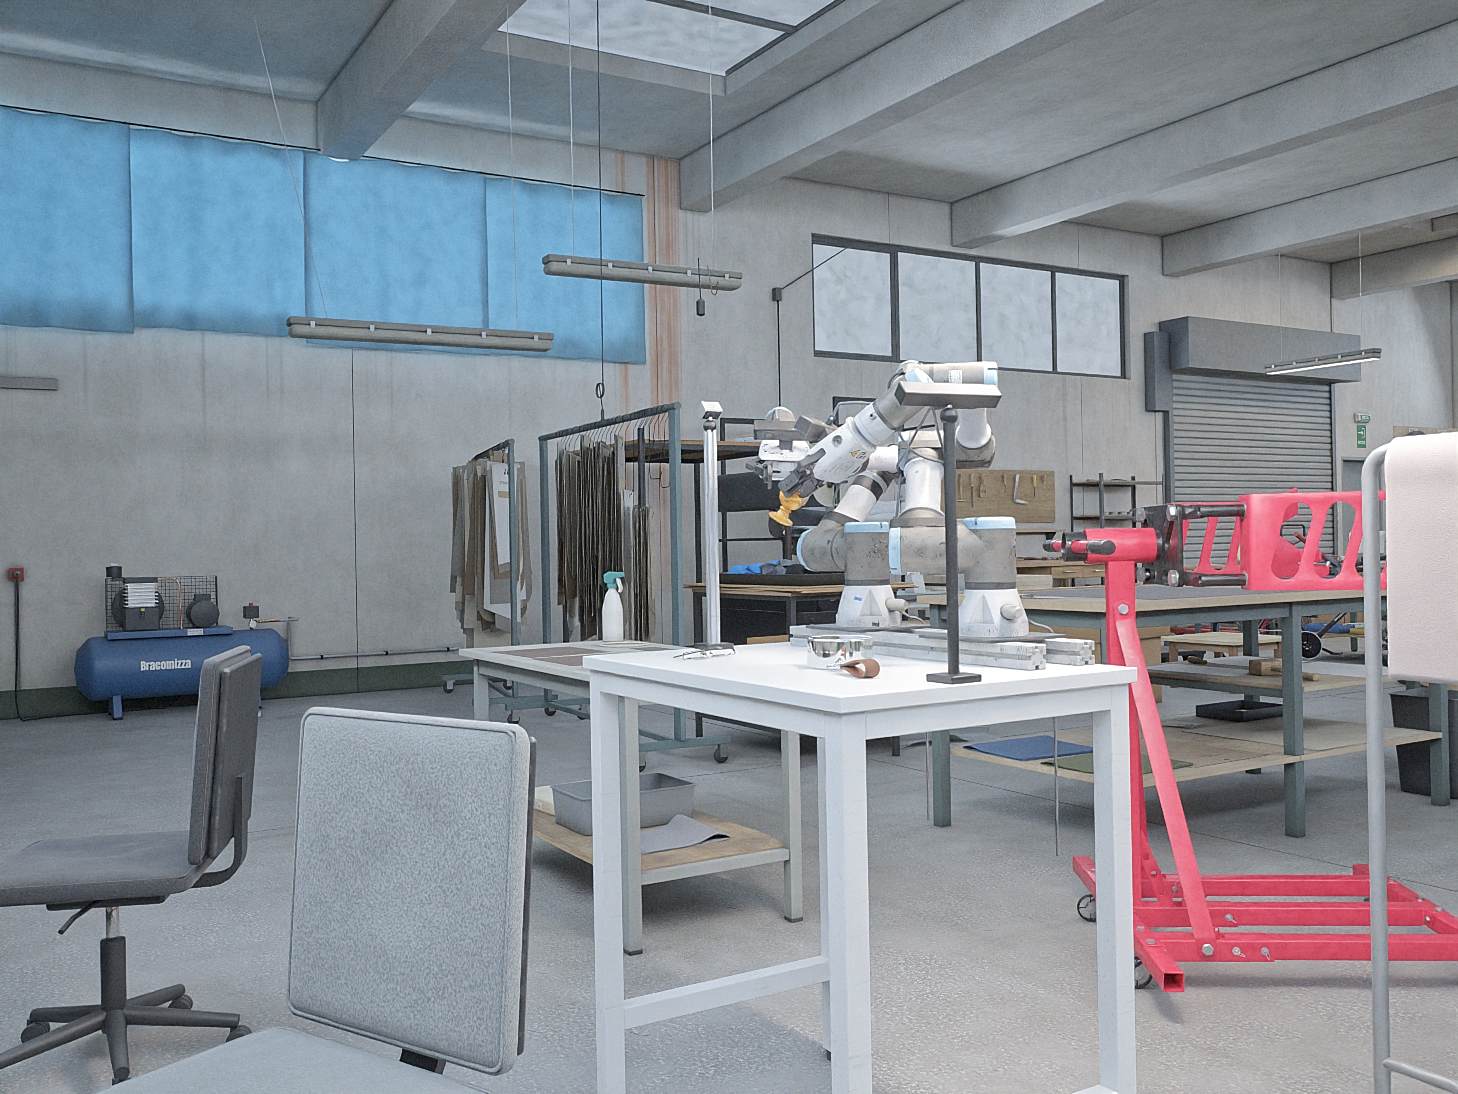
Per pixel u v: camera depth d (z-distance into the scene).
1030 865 4.324
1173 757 4.655
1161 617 4.303
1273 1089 2.549
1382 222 12.458
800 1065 2.708
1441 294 17.704
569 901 3.991
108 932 2.786
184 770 6.531
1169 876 3.666
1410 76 8.923
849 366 12.427
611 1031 2.443
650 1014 2.488
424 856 1.645
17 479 8.757
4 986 3.300
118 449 9.084
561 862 4.485
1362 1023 2.882
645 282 7.607
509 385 10.613
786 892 3.743
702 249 11.588
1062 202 11.777
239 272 9.423
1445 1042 2.766
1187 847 3.157
